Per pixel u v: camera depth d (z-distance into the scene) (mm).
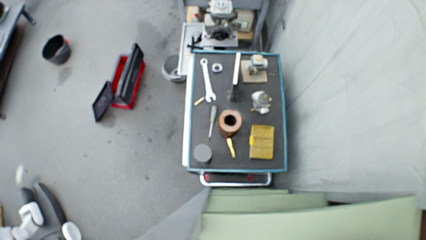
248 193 1021
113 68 2077
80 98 2010
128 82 1712
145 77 2054
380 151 507
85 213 1777
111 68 2078
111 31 2178
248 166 1069
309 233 265
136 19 2208
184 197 1831
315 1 861
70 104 1997
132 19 2209
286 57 1368
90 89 2030
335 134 790
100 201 1806
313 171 968
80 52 2127
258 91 1149
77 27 2207
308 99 1051
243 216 271
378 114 527
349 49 652
